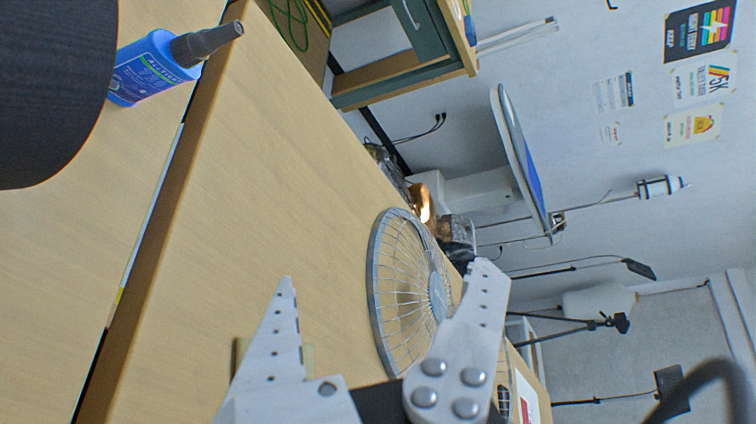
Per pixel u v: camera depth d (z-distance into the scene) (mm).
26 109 154
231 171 422
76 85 164
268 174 470
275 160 486
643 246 4246
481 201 3214
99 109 177
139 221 325
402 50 2660
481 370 124
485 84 2832
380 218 677
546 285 4942
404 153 3361
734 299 4430
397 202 769
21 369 242
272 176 476
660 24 2458
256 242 433
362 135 3007
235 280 398
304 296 483
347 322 549
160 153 354
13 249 250
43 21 147
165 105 368
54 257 269
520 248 4355
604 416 4296
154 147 350
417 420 114
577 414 4393
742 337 4250
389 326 647
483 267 186
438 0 1637
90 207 295
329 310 520
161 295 329
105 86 174
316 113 585
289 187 499
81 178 293
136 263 344
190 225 366
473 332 136
